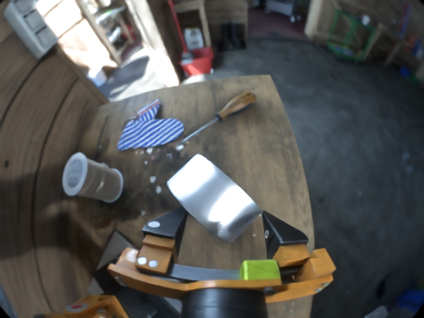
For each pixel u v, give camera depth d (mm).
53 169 252
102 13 1770
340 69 1469
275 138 269
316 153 1107
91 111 384
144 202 255
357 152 1040
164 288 68
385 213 760
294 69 1510
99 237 235
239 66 1609
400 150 921
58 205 248
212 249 212
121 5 2264
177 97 340
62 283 157
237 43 1720
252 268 73
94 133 342
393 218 705
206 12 1438
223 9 1399
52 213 223
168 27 1209
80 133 357
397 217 688
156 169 276
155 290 71
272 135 272
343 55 1384
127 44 2497
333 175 1014
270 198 231
